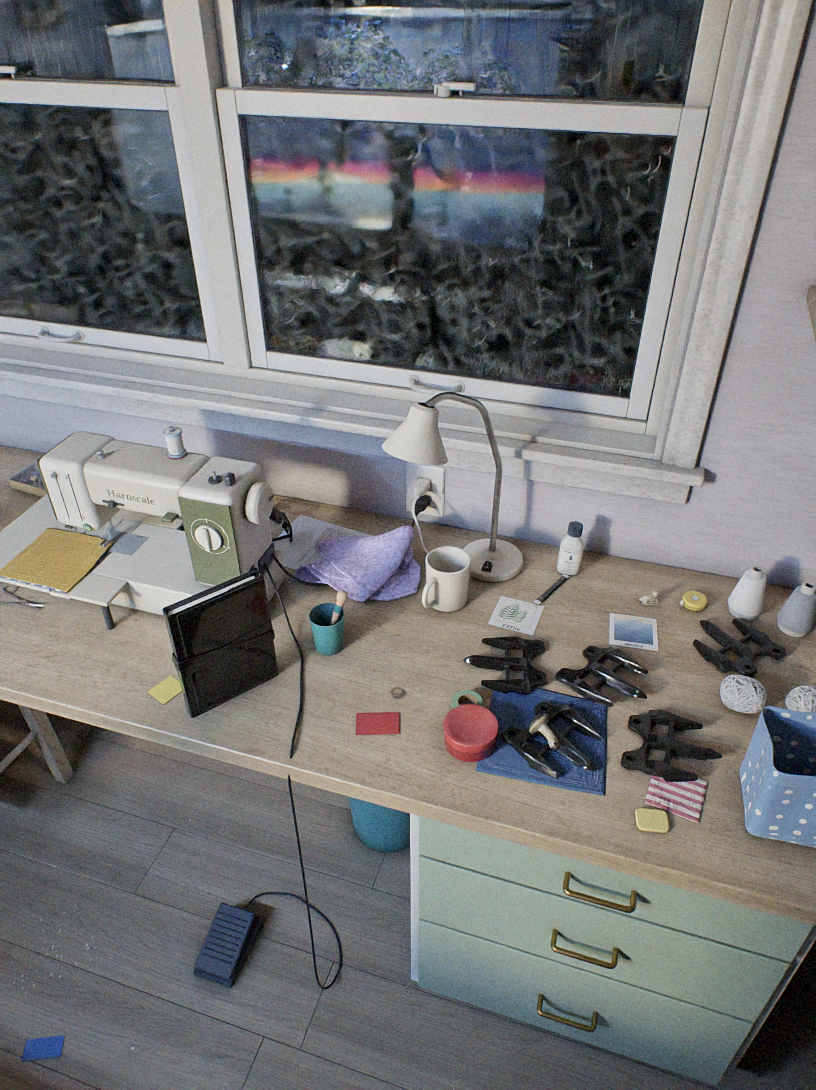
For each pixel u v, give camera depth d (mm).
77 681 1339
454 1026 1598
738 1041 1299
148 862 1890
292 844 1924
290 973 1683
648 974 1265
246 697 1308
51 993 1654
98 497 1371
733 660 1368
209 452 1785
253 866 1879
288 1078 1526
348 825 1965
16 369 1787
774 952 1128
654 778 1174
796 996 1639
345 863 1884
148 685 1331
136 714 1281
